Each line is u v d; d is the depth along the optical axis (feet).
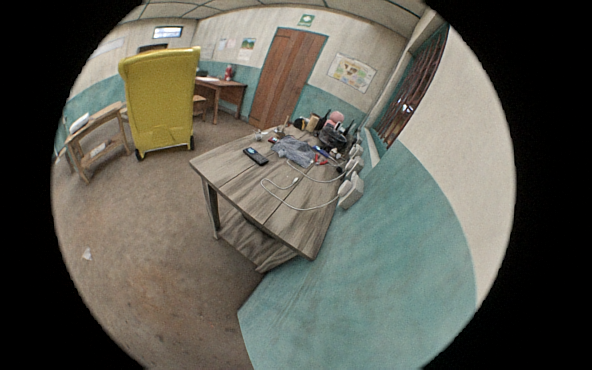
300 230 1.322
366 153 1.829
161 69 1.995
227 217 3.069
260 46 5.050
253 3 2.811
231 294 2.403
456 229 0.165
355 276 0.521
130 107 2.059
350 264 0.636
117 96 3.684
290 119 6.959
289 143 2.370
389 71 3.271
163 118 3.289
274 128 2.780
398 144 0.891
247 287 2.658
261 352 0.423
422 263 0.236
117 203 2.260
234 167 1.610
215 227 2.664
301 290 0.884
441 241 0.207
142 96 2.181
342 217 1.276
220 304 2.129
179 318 1.431
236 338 1.603
